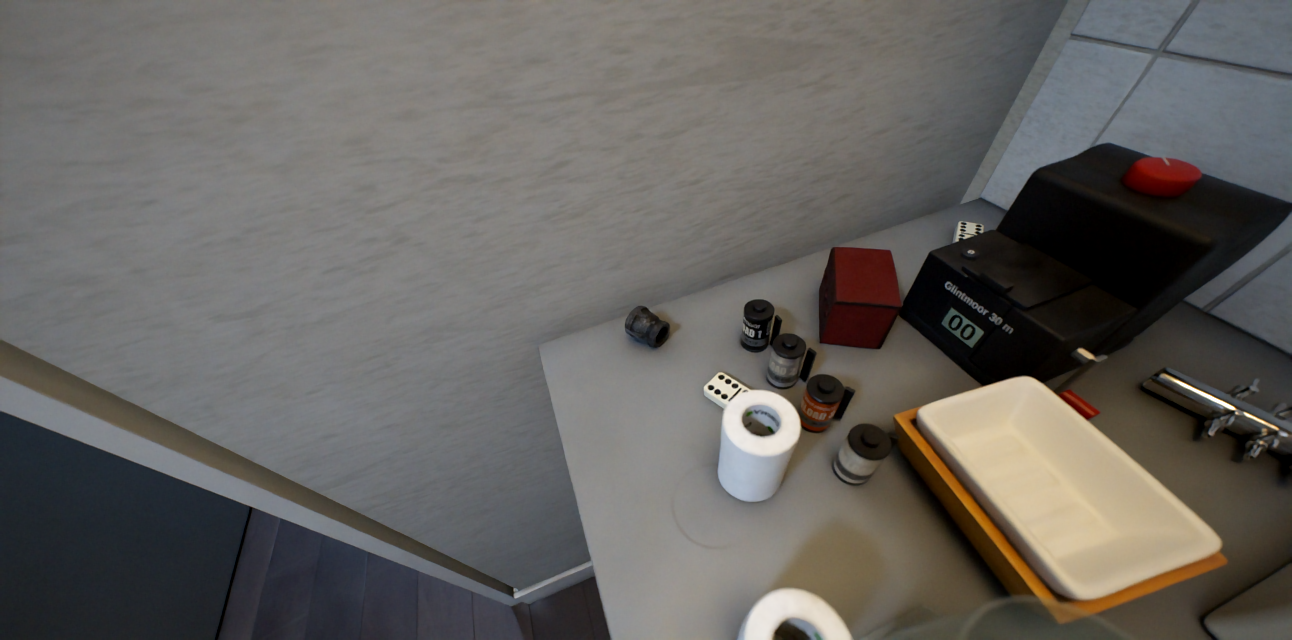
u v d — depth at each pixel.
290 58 0.209
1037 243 0.299
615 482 0.289
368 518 0.561
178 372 0.303
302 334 0.317
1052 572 0.189
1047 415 0.247
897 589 0.231
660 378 0.346
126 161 0.215
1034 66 0.388
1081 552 0.212
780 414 0.227
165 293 0.264
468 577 0.782
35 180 0.208
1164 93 0.315
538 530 0.741
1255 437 0.254
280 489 0.439
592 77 0.264
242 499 0.419
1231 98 0.287
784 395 0.323
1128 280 0.258
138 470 0.995
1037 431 0.252
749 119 0.324
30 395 0.278
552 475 0.616
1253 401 0.283
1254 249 0.300
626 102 0.282
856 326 0.329
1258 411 0.257
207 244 0.253
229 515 1.172
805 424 0.296
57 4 0.174
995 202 0.457
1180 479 0.254
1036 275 0.279
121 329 0.269
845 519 0.258
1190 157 0.314
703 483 0.282
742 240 0.414
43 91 0.189
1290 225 0.282
